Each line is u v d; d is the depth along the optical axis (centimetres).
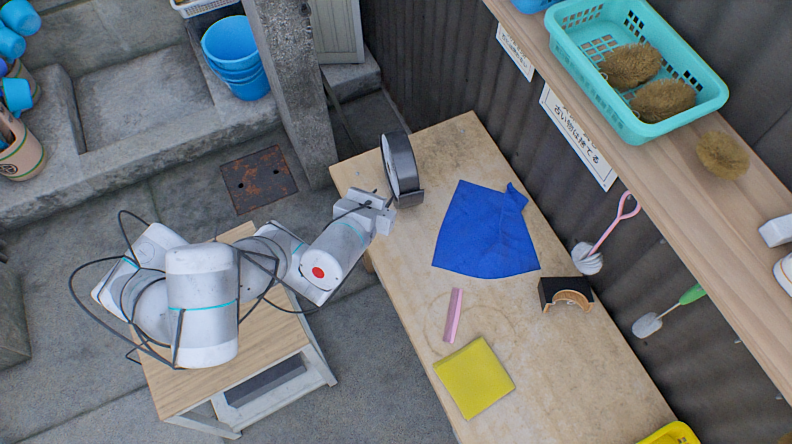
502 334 136.8
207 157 251.4
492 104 156.5
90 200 241.2
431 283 143.2
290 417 198.3
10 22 213.2
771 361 63.7
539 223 151.2
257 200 240.8
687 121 73.5
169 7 263.7
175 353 78.4
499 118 158.2
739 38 74.3
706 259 69.8
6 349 195.0
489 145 163.5
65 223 235.9
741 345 97.9
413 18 191.7
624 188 113.4
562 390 130.3
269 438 194.9
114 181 238.6
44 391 202.7
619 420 127.0
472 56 156.5
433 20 176.5
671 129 73.3
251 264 89.7
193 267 77.5
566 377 131.7
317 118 200.1
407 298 141.4
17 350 200.9
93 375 205.5
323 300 116.9
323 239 111.8
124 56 273.7
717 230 71.7
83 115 258.8
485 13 140.6
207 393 137.6
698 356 111.1
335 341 211.3
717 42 76.7
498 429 126.3
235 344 82.8
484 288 142.5
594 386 130.7
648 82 83.3
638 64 80.6
